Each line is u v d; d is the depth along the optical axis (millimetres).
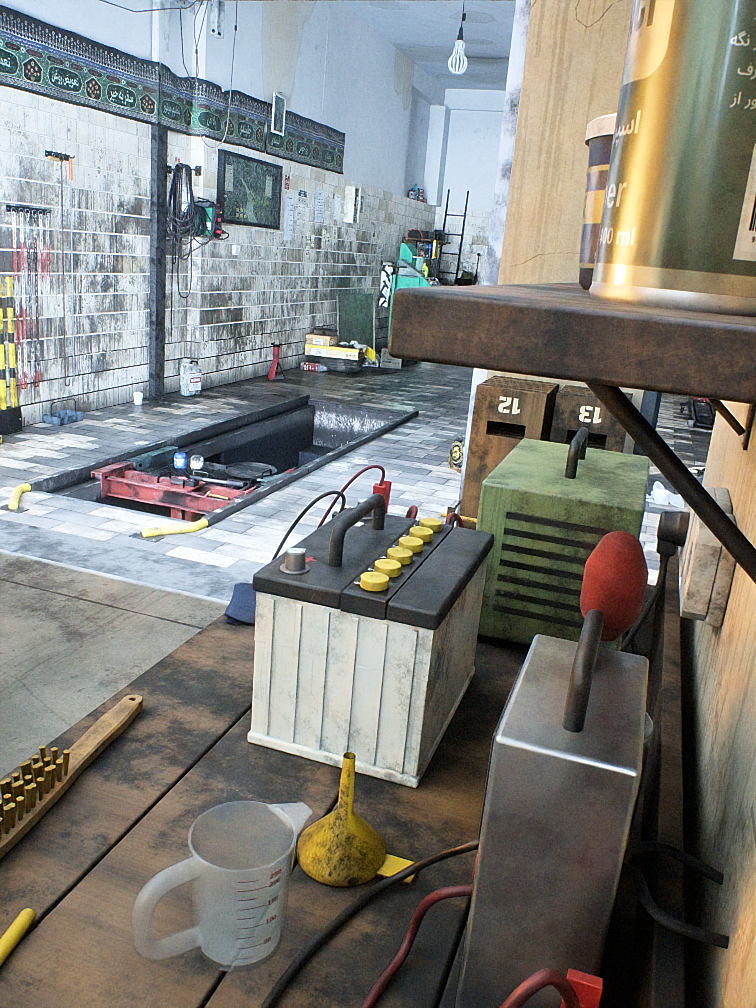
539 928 482
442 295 233
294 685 766
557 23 2317
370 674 741
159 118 6259
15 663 2574
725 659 682
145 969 541
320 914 600
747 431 782
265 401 7180
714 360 215
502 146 2563
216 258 7283
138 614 2982
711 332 213
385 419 7258
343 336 10375
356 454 5606
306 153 8598
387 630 722
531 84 2378
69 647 2703
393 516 946
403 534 889
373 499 857
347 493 4693
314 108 8644
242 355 8051
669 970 464
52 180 5399
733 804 528
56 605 2992
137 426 5844
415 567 798
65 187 5524
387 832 692
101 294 6074
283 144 8078
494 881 484
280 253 8442
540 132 2402
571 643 583
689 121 254
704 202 257
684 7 249
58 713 2332
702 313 258
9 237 5136
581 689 463
